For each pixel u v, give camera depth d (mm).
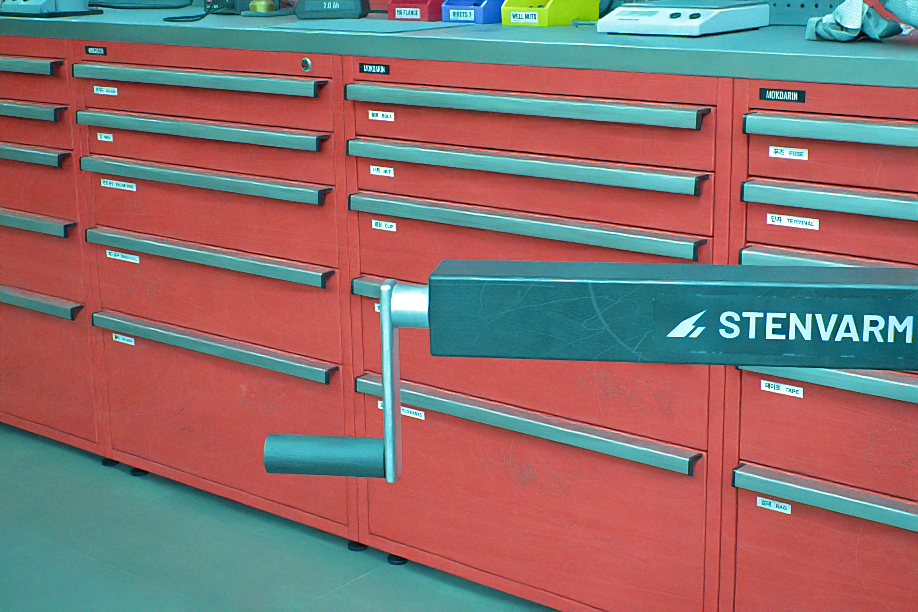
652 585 2348
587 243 2258
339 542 2873
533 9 2594
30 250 3270
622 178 2194
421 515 2650
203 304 2924
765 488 2142
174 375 3029
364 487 2731
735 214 2119
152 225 2977
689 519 2277
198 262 2859
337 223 2644
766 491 2142
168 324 3011
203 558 2812
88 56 3001
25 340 3354
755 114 2044
